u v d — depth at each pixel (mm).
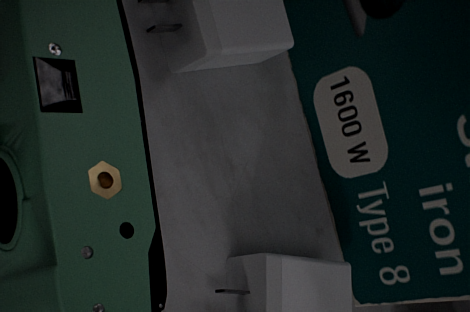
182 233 289
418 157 308
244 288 291
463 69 282
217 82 314
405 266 328
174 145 293
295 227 337
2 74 200
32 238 194
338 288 311
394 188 321
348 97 327
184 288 286
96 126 199
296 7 337
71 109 194
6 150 201
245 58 308
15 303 206
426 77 295
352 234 347
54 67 192
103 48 204
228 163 312
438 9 283
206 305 293
